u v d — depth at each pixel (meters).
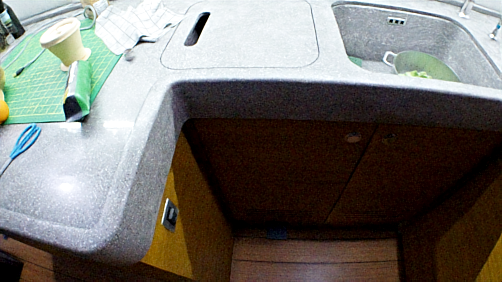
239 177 0.718
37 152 0.372
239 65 0.461
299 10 0.580
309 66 0.451
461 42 0.589
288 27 0.533
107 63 0.496
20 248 1.125
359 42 0.719
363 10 0.629
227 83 0.402
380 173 0.654
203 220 0.677
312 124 0.501
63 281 1.042
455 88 0.375
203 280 0.665
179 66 0.470
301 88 0.402
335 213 0.934
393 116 0.439
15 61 0.582
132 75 0.466
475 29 0.564
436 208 0.808
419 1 0.641
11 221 0.267
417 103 0.404
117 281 1.063
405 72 0.698
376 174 0.660
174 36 0.537
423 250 0.861
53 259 1.105
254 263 1.116
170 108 0.414
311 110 0.445
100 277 1.069
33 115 0.425
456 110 0.404
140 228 0.320
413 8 0.607
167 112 0.403
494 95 0.367
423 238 0.874
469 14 0.622
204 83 0.404
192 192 0.586
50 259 1.104
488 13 0.634
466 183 0.650
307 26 0.534
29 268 1.063
